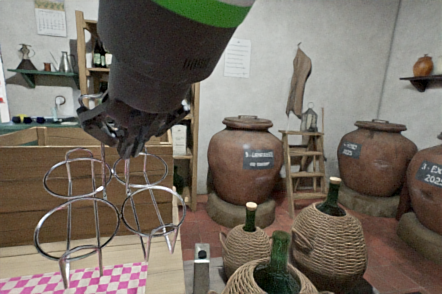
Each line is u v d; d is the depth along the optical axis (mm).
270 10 2507
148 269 540
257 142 1949
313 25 2646
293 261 993
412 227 1955
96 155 599
